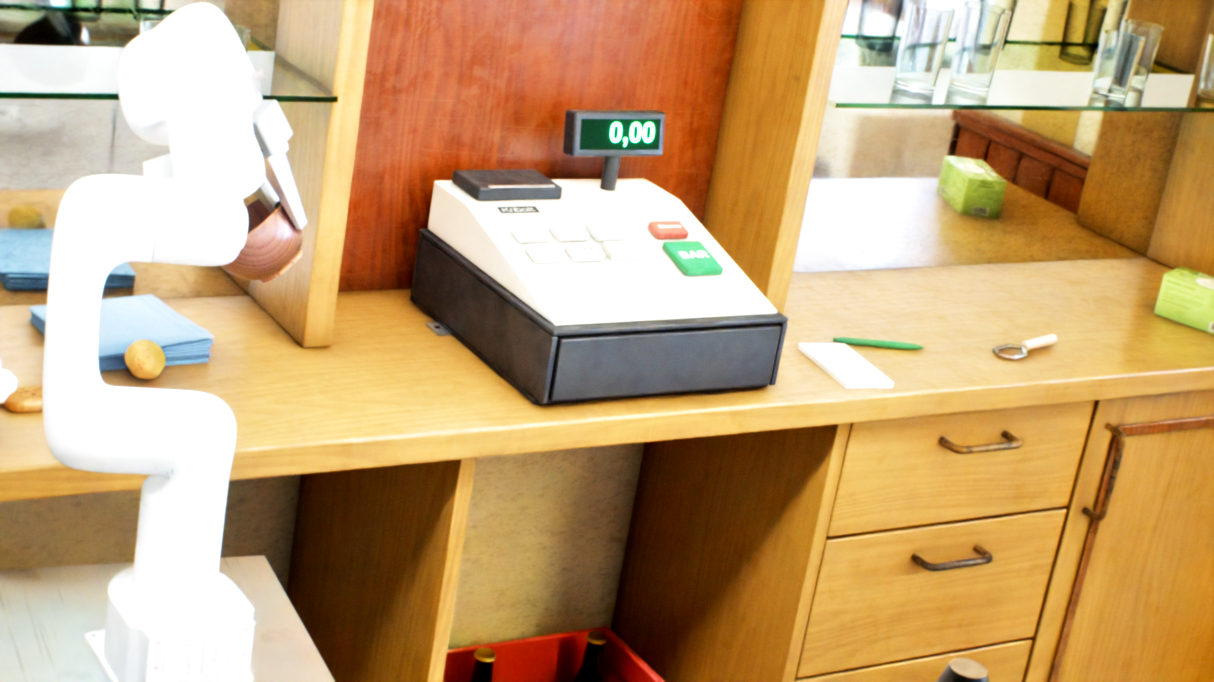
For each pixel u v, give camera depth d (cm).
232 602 197.4
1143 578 323.5
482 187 267.9
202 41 205.3
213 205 189.1
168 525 190.8
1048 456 300.5
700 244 272.7
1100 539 314.2
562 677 311.3
